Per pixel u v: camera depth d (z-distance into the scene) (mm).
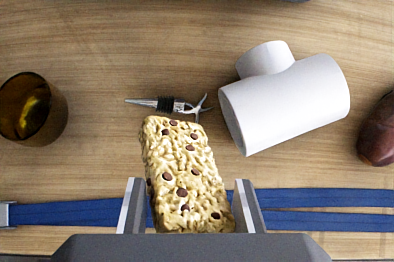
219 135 468
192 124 228
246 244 142
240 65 422
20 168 396
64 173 415
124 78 427
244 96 393
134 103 408
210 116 463
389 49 524
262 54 408
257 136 409
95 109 420
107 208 432
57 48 395
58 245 419
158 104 416
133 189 175
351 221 525
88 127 419
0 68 371
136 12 421
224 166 473
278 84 402
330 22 496
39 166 404
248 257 137
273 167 491
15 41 373
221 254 135
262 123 402
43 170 406
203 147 220
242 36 464
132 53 426
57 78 400
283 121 412
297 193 500
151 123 210
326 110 429
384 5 516
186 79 450
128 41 423
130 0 416
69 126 412
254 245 143
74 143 416
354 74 512
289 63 419
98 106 421
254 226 169
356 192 523
